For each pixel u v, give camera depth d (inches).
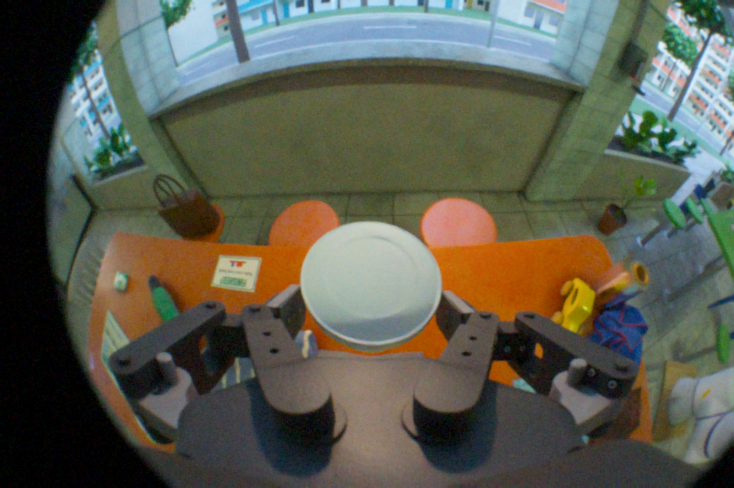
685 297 41.72
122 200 36.34
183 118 30.17
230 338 2.05
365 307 3.84
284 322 2.96
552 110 42.89
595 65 30.56
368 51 32.38
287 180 51.86
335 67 30.21
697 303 39.37
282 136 41.71
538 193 59.43
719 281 43.66
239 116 35.29
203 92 25.88
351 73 34.19
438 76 36.57
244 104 33.63
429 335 13.28
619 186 61.57
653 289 44.80
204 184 47.17
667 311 39.67
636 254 52.70
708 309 36.66
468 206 35.89
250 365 9.06
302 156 46.84
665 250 54.22
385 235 5.25
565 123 43.06
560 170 52.67
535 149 51.72
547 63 42.00
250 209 51.60
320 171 51.16
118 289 7.39
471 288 15.58
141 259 11.15
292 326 3.30
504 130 46.94
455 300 4.22
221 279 13.15
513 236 54.13
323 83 34.67
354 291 4.00
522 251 17.81
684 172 58.10
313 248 4.48
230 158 42.85
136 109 18.71
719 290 40.74
